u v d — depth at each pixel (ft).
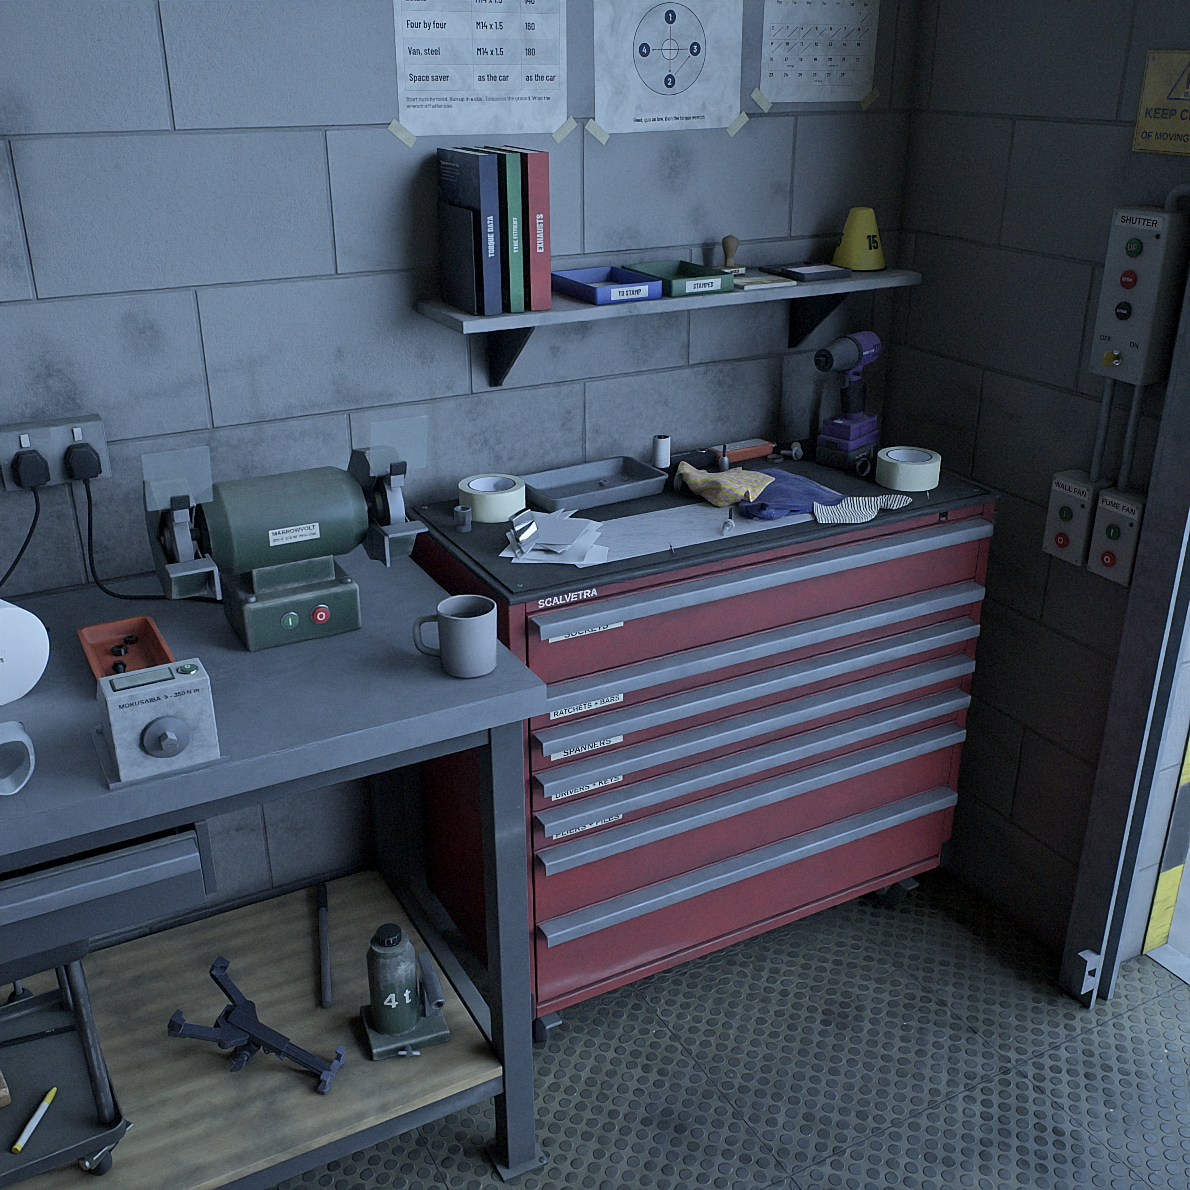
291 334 6.638
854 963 8.276
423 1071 6.410
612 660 6.513
